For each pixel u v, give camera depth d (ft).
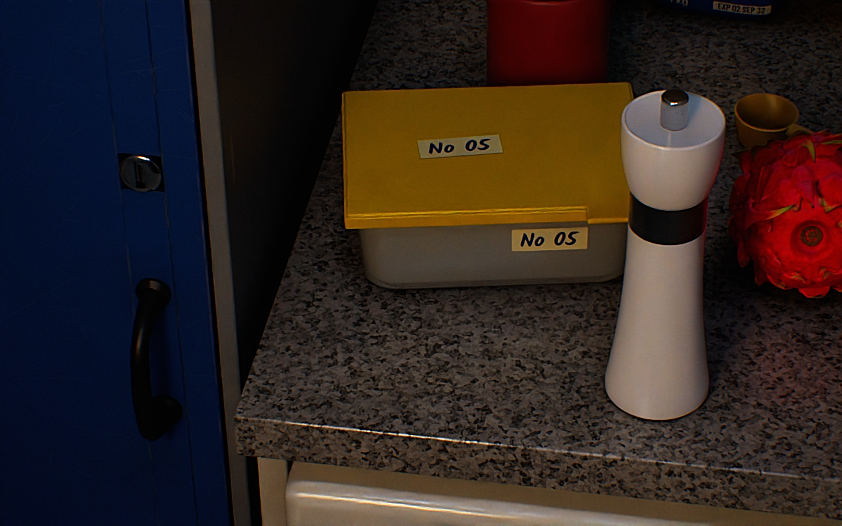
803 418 4.386
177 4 4.093
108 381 4.672
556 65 5.011
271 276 4.814
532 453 4.336
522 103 4.810
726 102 5.193
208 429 4.708
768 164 4.567
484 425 4.378
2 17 4.171
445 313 4.633
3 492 4.916
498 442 4.341
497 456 4.355
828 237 4.516
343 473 4.538
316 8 5.013
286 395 4.448
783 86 5.240
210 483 4.800
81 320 4.584
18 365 4.685
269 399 4.439
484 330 4.591
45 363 4.670
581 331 4.587
